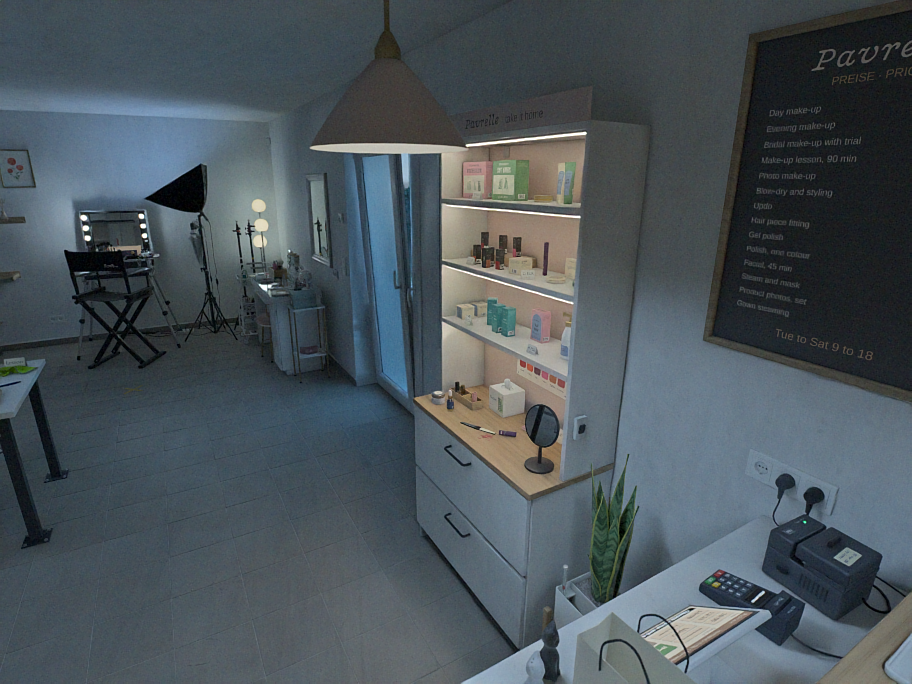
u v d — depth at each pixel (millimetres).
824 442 1238
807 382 1253
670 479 1669
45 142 5184
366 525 2740
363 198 4015
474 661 1960
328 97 4097
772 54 1201
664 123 1493
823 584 1051
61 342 5708
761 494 1400
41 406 3002
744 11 1248
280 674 1899
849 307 1142
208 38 2527
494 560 1957
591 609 1662
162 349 5562
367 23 2294
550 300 2037
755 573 1177
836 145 1116
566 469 1745
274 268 5591
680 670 707
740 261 1348
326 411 4095
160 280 6061
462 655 1985
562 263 1943
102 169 5490
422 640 2050
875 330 1104
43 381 4653
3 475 3158
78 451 3453
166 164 5780
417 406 2403
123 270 4716
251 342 5821
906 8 966
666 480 1684
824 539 1104
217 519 2775
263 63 3080
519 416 2239
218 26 2330
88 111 5149
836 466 1221
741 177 1312
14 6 2020
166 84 3735
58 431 3726
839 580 1020
